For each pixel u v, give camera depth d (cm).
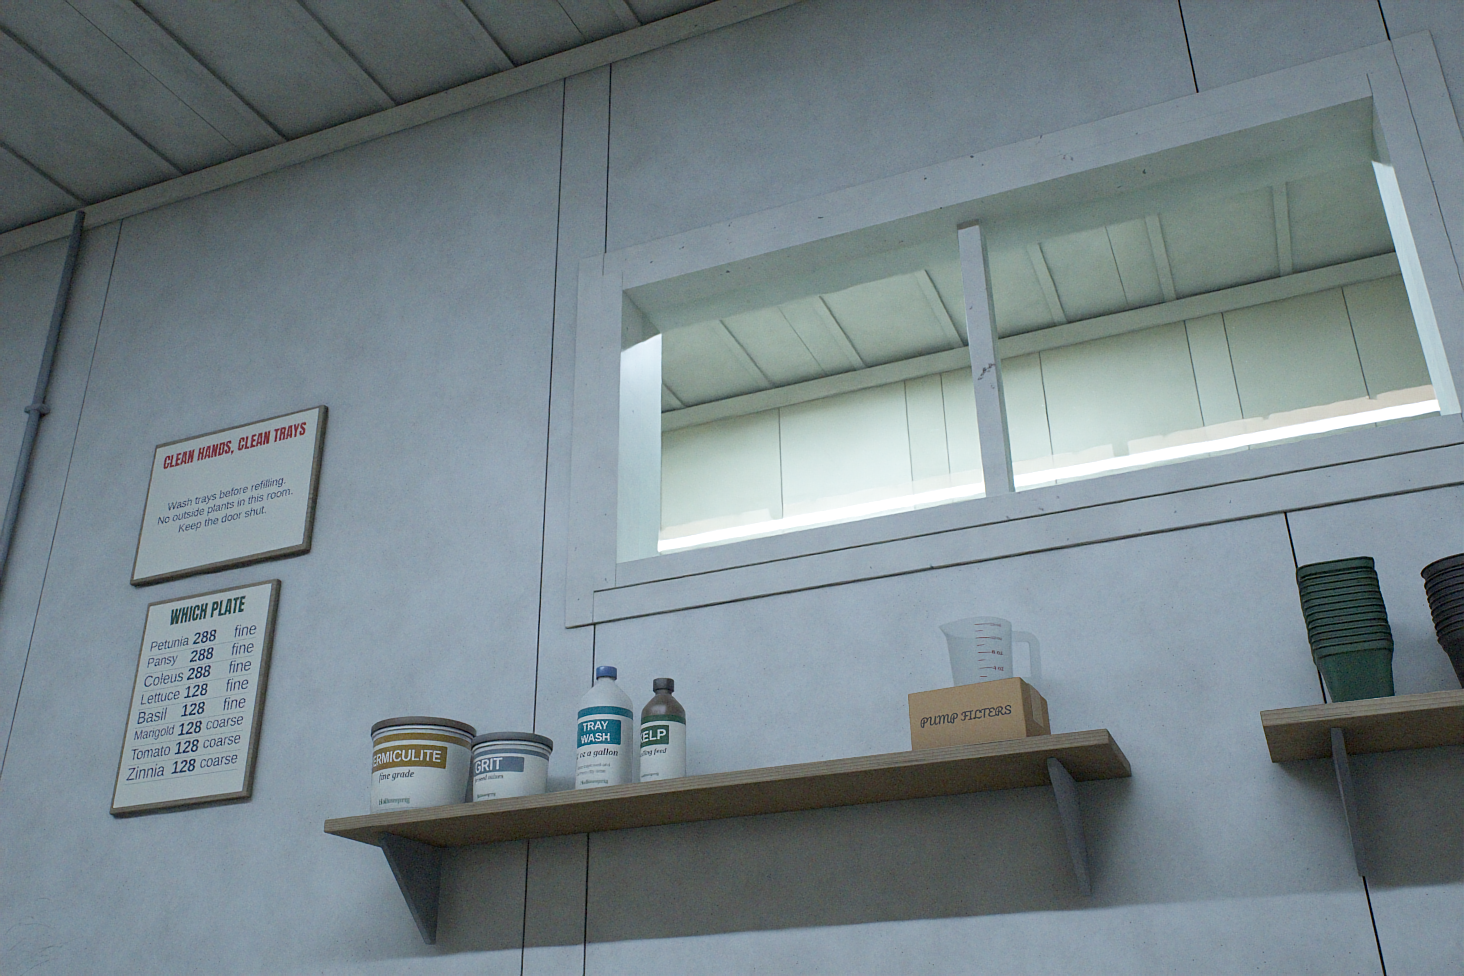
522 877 217.3
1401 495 187.6
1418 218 201.1
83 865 254.0
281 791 242.9
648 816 203.9
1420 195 202.4
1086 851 185.2
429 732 214.6
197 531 275.0
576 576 235.4
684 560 227.5
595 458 244.0
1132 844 183.3
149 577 275.2
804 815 202.9
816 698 209.6
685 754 201.7
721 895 203.1
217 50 289.5
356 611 252.6
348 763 239.5
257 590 262.1
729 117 265.0
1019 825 190.1
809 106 258.0
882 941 191.2
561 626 233.3
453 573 247.2
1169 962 176.0
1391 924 168.1
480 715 232.6
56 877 255.4
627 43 282.7
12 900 257.4
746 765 209.7
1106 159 226.1
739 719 213.3
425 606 246.7
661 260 255.8
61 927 250.2
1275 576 189.9
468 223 282.1
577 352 255.6
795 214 248.1
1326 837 174.6
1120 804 185.9
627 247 261.2
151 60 292.0
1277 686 184.1
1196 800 182.3
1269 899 174.3
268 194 311.7
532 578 239.8
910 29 255.7
